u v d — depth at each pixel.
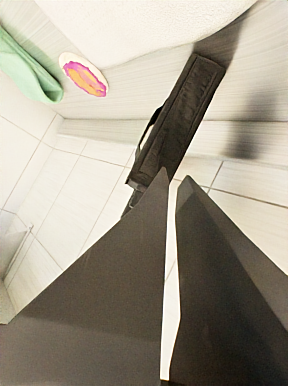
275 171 0.271
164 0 0.198
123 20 0.235
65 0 0.257
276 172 0.269
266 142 0.269
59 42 0.335
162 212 0.065
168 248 0.320
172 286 0.294
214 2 0.183
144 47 0.255
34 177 0.723
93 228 0.443
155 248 0.050
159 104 0.366
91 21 0.260
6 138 0.640
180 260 0.088
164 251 0.050
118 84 0.368
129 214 0.058
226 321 0.058
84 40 0.294
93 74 0.361
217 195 0.306
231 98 0.273
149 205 0.066
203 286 0.070
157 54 0.263
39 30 0.335
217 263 0.065
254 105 0.266
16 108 0.637
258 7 0.180
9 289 0.552
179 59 0.254
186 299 0.079
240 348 0.052
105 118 0.541
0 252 0.572
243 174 0.295
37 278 0.495
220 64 0.234
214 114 0.321
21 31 0.365
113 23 0.245
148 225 0.057
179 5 0.195
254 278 0.053
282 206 0.251
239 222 0.273
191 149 0.338
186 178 0.098
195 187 0.090
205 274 0.070
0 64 0.475
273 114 0.265
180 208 0.095
